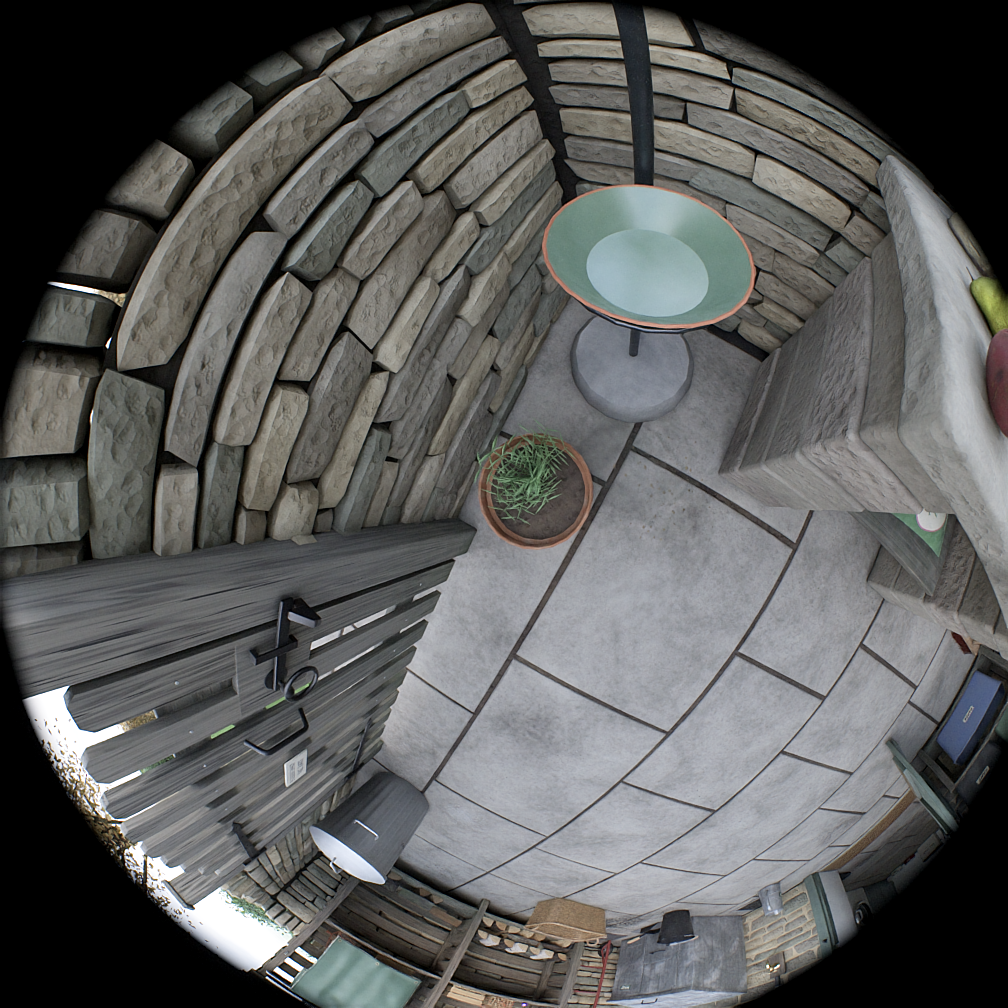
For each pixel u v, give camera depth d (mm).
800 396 414
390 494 634
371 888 1121
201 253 112
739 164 213
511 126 253
